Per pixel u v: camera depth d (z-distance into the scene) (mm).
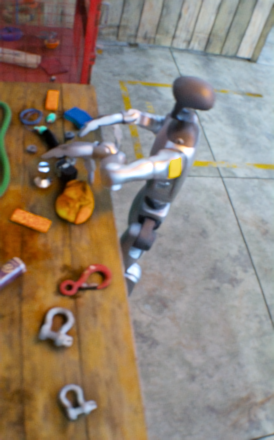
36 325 1030
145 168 1137
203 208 2618
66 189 1260
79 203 1214
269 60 4181
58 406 916
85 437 882
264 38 3807
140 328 2035
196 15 3528
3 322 1017
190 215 2560
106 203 1322
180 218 2529
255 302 2252
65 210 1213
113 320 1080
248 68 3942
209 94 1107
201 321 2120
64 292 1089
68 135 1487
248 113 3410
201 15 3532
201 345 2035
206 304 2189
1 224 1198
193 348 2018
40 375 953
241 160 2992
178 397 1848
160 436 1720
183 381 1902
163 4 3402
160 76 3498
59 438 870
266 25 3678
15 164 1353
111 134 2892
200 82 1107
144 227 1524
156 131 1533
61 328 1017
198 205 2626
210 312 2163
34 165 1366
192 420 1789
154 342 2002
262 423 1825
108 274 1145
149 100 3237
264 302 2263
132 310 2089
